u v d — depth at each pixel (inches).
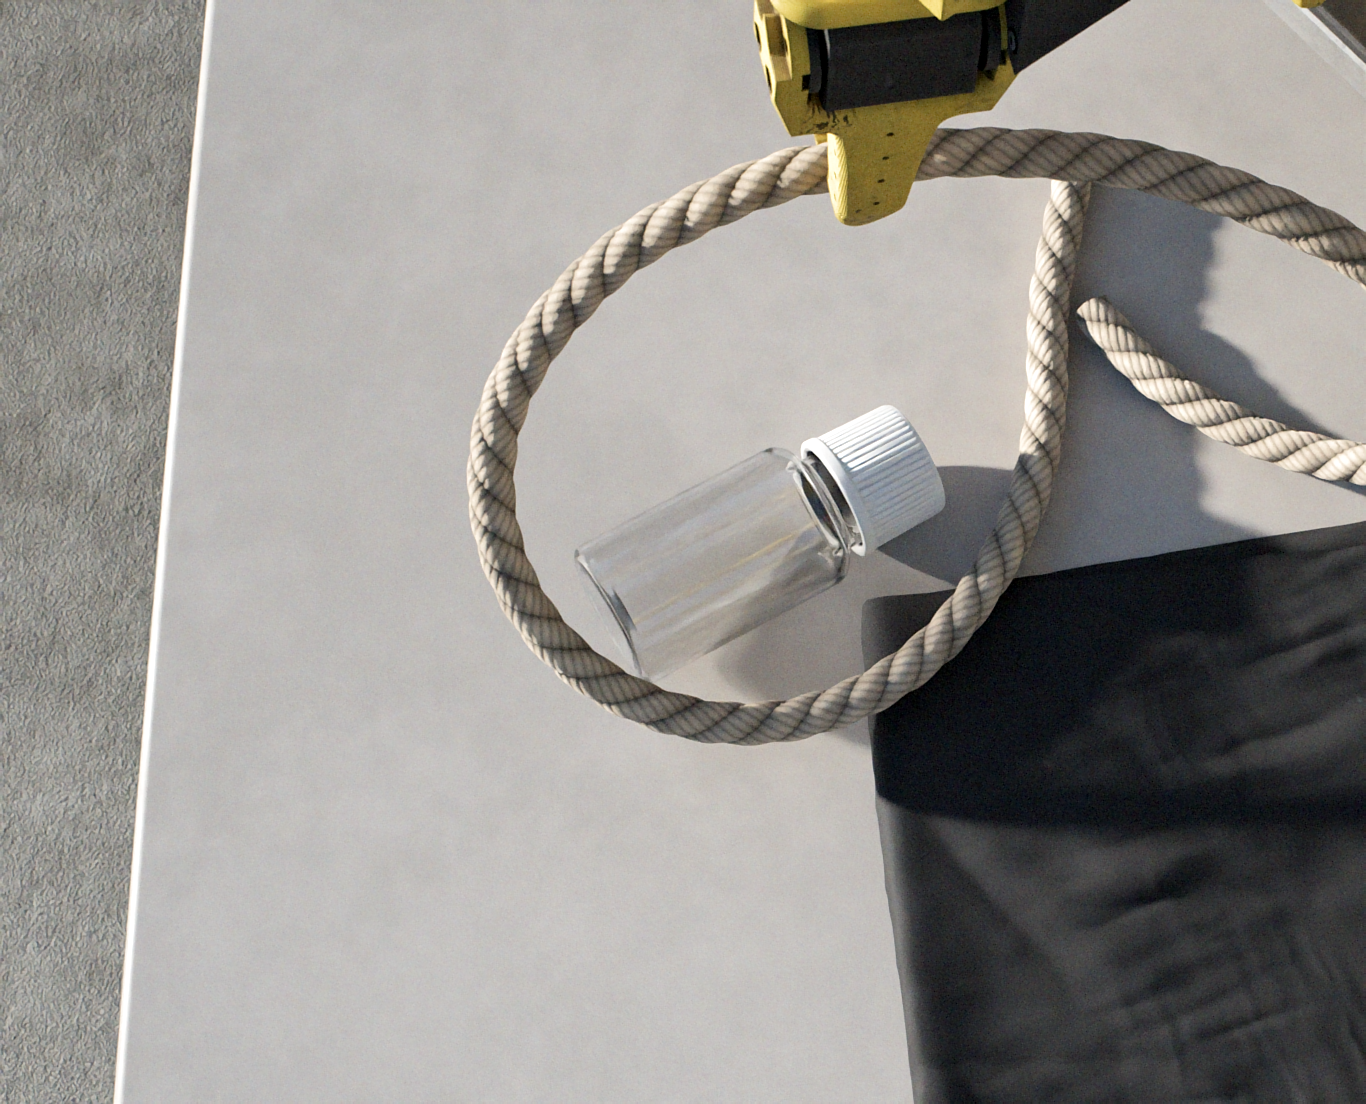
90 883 56.47
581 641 24.75
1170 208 27.67
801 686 26.23
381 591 26.55
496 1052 25.22
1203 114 27.98
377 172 27.87
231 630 26.44
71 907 56.32
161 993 25.41
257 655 26.37
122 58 62.12
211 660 26.35
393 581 26.57
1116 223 27.63
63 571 58.48
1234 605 26.24
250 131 28.02
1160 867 25.51
